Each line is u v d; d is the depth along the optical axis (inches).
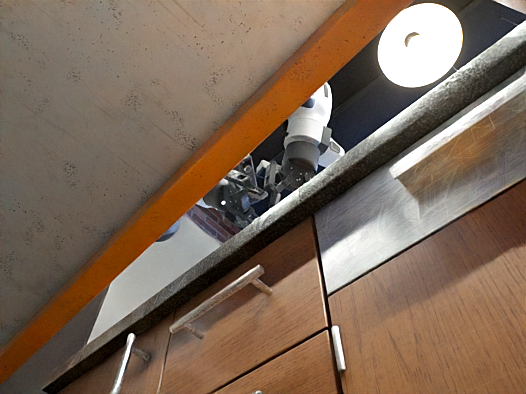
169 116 16.70
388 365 15.00
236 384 19.94
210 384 21.29
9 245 20.32
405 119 22.20
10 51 15.45
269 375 18.80
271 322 21.02
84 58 15.54
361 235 20.43
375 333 16.25
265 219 26.00
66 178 18.28
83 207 19.08
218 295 22.68
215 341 23.36
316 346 17.94
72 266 20.98
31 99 16.41
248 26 14.87
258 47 15.24
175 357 25.20
